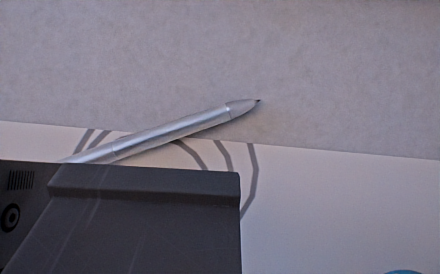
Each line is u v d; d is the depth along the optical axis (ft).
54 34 0.528
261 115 0.548
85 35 0.529
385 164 0.558
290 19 0.526
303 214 0.571
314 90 0.542
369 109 0.547
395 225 0.575
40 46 0.531
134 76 0.538
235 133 0.553
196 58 0.534
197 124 0.515
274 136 0.553
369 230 0.576
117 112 0.547
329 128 0.552
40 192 0.332
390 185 0.564
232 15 0.524
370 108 0.547
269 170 0.560
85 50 0.532
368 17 0.525
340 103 0.545
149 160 0.557
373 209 0.570
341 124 0.551
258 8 0.523
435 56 0.535
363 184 0.564
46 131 0.549
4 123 0.547
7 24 0.526
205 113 0.517
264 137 0.554
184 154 0.555
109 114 0.547
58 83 0.540
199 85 0.540
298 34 0.529
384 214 0.572
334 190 0.565
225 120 0.521
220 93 0.542
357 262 0.585
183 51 0.532
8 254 0.286
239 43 0.531
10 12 0.523
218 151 0.555
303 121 0.550
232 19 0.525
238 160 0.557
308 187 0.564
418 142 0.555
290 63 0.536
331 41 0.531
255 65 0.536
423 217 0.573
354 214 0.572
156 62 0.535
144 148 0.525
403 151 0.558
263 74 0.538
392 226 0.575
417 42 0.531
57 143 0.552
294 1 0.522
